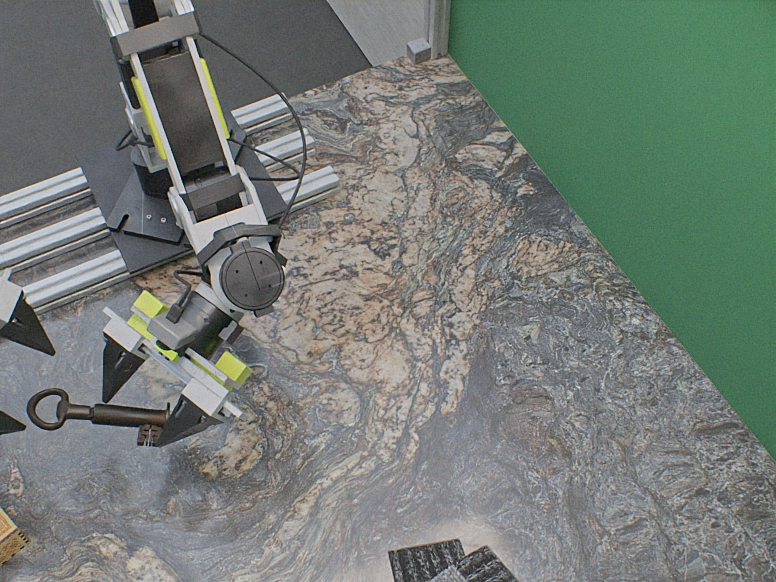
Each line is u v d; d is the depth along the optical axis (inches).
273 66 110.70
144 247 51.20
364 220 53.97
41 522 44.46
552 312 50.65
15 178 101.67
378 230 53.59
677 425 47.10
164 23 37.72
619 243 51.16
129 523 44.43
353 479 45.59
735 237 41.90
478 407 47.64
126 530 44.25
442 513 44.68
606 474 45.72
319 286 51.56
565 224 53.81
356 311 50.70
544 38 49.74
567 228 53.65
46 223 53.89
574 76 48.57
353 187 55.27
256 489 45.33
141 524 44.41
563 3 46.82
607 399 47.87
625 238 50.39
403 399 47.89
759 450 46.38
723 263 43.46
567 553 43.65
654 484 45.44
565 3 46.66
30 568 43.30
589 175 51.17
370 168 56.04
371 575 43.11
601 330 50.05
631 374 48.64
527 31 51.02
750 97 37.51
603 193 50.59
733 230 41.83
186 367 39.91
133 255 50.92
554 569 43.25
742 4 35.89
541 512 44.70
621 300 51.06
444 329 50.09
